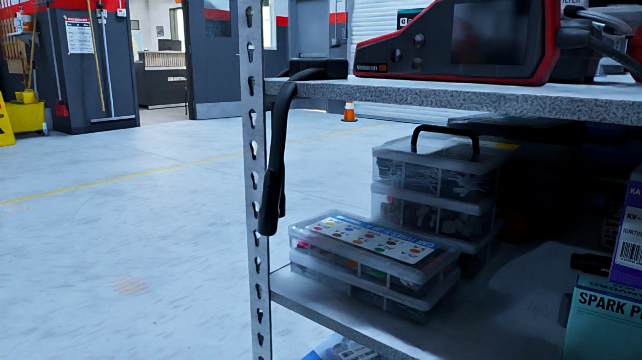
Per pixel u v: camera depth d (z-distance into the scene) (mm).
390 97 390
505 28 411
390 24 6465
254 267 566
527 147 774
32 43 5139
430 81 487
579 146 1078
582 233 747
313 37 7746
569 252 672
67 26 5104
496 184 685
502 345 450
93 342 1439
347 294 550
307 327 1541
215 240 2277
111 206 2784
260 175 521
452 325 485
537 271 611
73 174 3549
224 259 2061
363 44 542
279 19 7745
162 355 1383
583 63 461
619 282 491
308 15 7716
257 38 478
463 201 688
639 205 463
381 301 534
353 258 542
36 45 5588
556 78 481
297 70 520
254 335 598
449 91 354
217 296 1738
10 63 6372
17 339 1443
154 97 8131
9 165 3839
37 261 2012
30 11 5502
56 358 1356
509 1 403
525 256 658
